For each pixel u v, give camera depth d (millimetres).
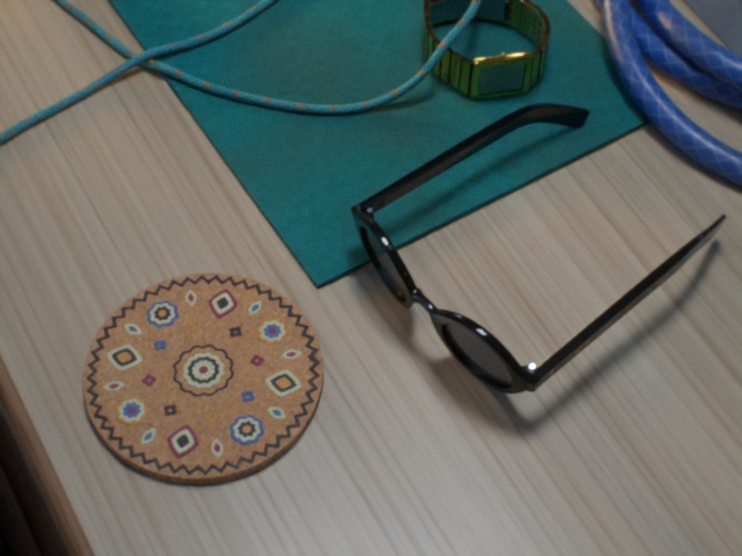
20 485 1033
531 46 695
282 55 689
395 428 571
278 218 629
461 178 644
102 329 591
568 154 654
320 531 543
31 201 638
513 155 653
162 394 573
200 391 574
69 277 613
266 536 542
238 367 581
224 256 621
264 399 572
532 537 543
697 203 642
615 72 685
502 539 542
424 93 675
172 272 615
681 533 545
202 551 538
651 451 566
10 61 689
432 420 573
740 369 589
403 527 545
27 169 649
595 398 580
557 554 539
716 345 596
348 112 664
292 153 652
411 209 633
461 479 557
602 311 606
